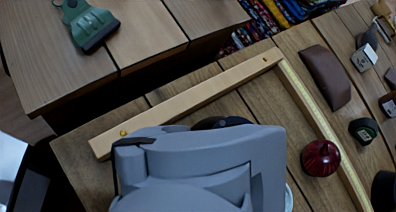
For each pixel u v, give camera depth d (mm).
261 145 131
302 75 573
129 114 423
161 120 384
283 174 160
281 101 528
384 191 505
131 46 419
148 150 112
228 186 103
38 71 358
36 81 352
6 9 367
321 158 440
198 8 489
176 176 108
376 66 742
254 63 473
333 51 682
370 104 663
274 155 142
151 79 575
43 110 357
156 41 436
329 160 434
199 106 443
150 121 378
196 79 482
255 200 140
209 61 714
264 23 1044
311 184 488
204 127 412
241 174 108
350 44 722
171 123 440
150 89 640
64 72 371
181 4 480
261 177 133
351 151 553
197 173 109
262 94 518
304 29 633
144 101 438
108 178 381
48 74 362
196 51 574
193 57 602
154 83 614
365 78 693
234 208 89
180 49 466
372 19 854
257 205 139
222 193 101
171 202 77
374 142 593
